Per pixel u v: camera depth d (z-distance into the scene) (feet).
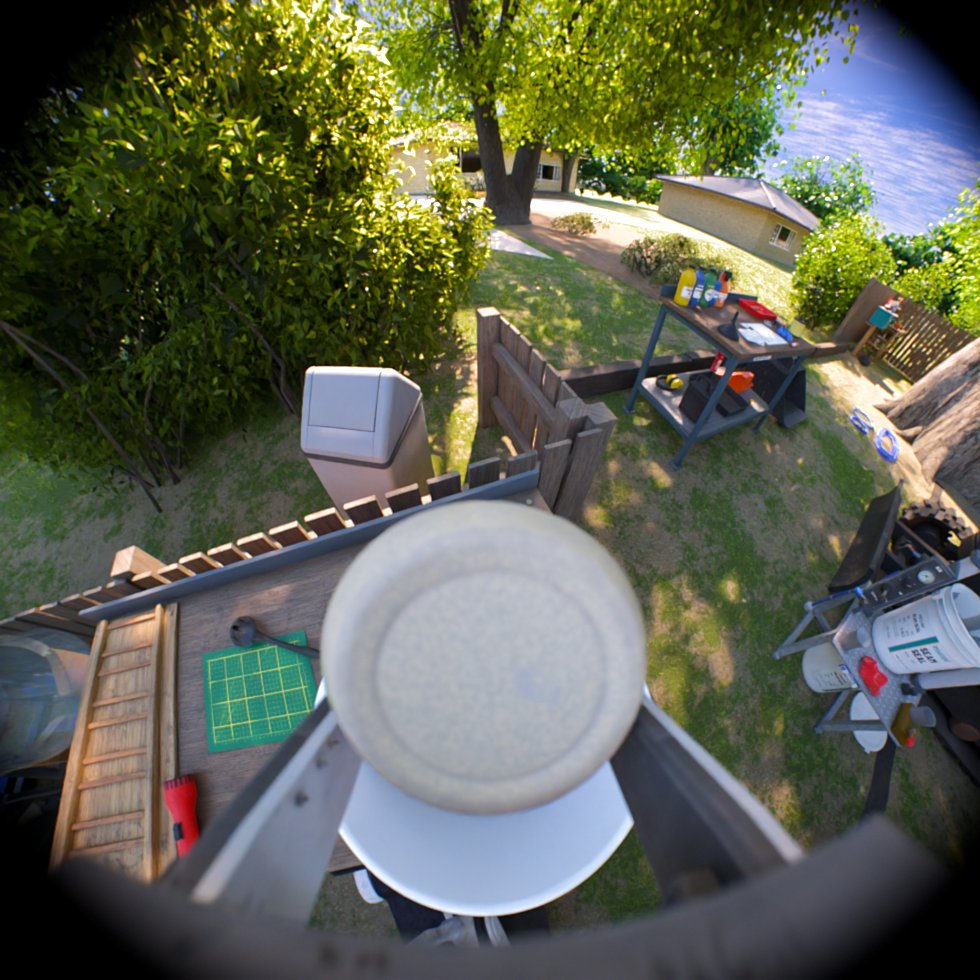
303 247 3.996
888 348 14.082
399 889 0.419
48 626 1.676
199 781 1.091
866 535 4.730
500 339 5.035
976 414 5.328
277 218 3.136
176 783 0.962
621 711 0.166
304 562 2.180
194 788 1.026
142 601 1.638
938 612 1.799
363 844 0.491
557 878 0.469
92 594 1.727
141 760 1.040
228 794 1.092
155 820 0.854
